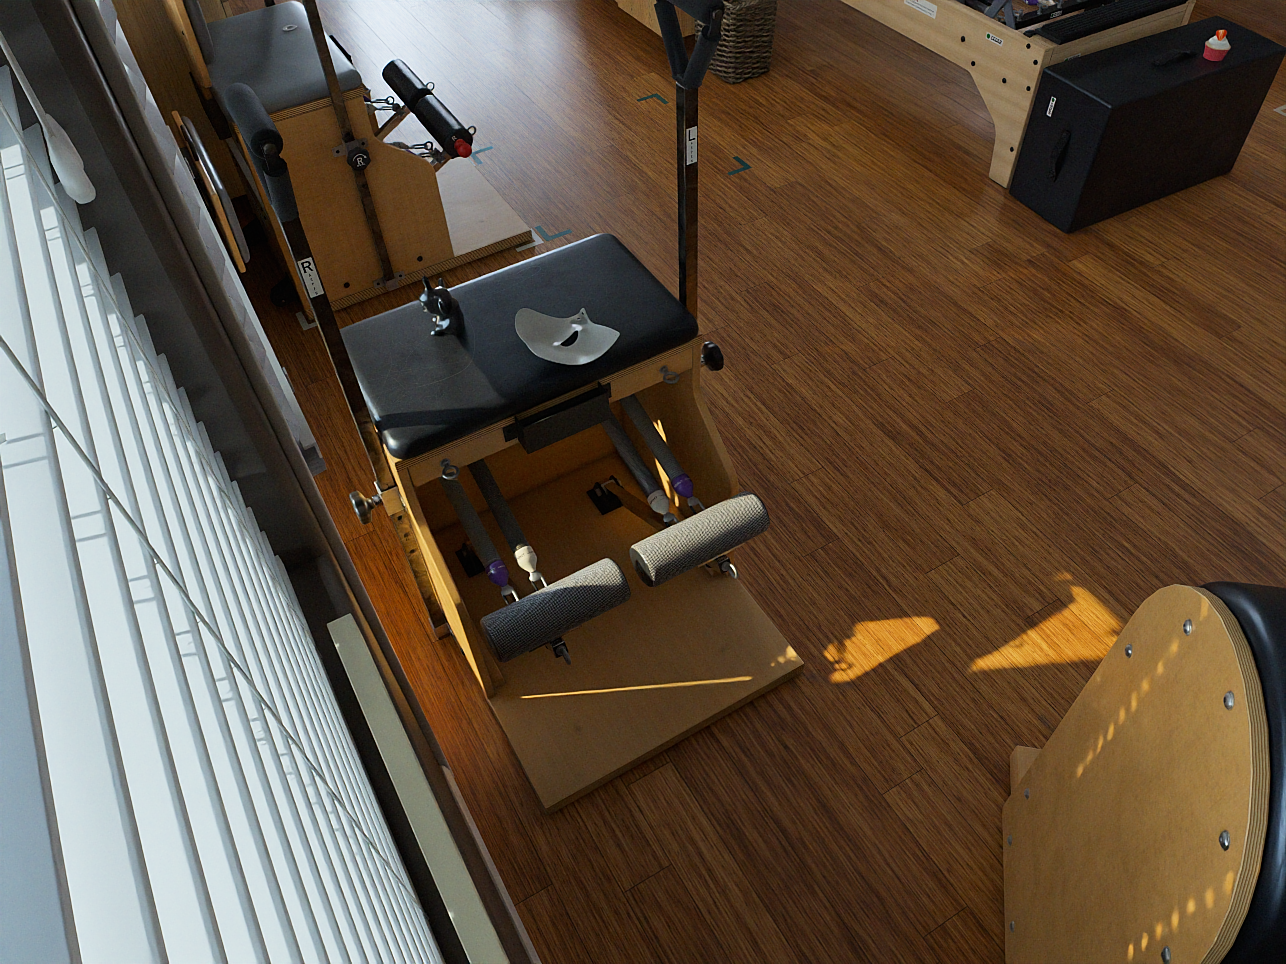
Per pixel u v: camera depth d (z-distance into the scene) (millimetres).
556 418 1541
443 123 2573
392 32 3921
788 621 1963
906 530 2106
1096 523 2097
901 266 2733
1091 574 2008
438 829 787
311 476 1098
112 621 305
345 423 2398
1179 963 910
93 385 443
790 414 2356
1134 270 2685
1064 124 2649
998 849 1639
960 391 2387
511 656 1510
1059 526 2096
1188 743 967
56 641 253
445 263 2775
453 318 1585
